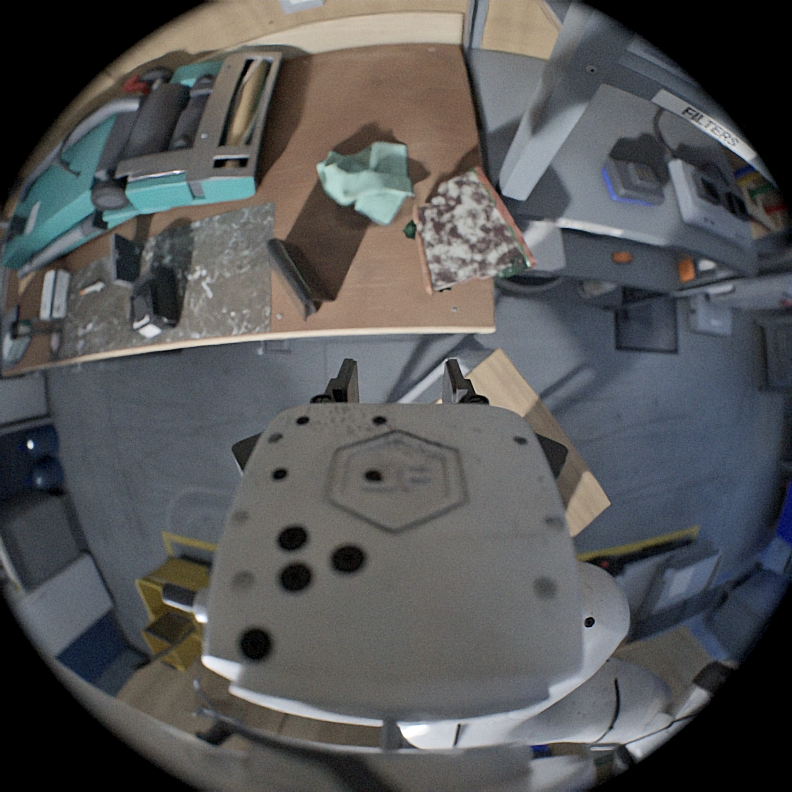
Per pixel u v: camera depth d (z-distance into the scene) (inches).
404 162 16.58
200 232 18.00
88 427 60.47
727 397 47.52
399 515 3.08
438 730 6.86
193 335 18.86
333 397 6.15
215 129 13.60
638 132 15.04
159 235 18.23
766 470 47.59
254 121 14.91
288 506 3.15
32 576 38.47
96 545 66.12
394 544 2.73
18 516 40.96
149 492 60.35
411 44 14.96
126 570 65.57
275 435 4.30
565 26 3.74
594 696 6.84
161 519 60.96
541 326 50.13
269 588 2.35
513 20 11.04
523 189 13.95
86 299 19.39
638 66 3.88
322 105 16.34
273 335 18.72
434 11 11.23
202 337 18.82
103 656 55.57
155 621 45.13
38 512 48.33
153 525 61.54
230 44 12.32
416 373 52.64
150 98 11.30
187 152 13.29
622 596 6.83
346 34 13.66
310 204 17.39
